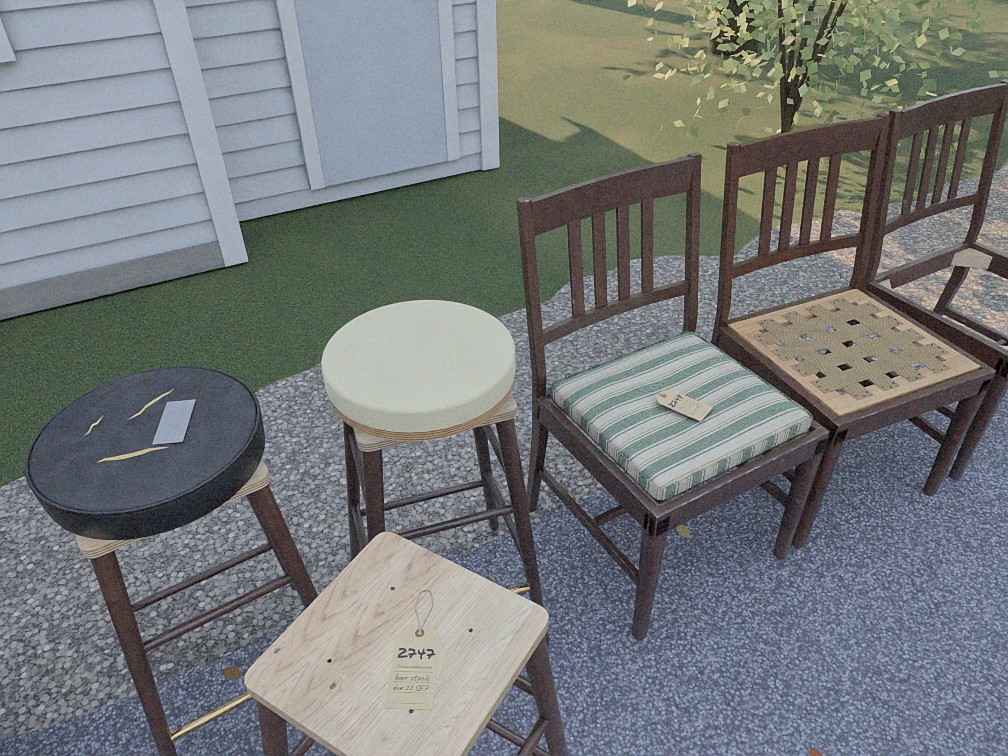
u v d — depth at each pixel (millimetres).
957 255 2405
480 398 1334
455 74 3726
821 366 1907
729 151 1844
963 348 2040
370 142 3716
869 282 2239
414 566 1119
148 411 1298
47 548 2073
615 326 2880
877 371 1885
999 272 2374
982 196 2341
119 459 1205
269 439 2409
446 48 3635
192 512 1187
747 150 1854
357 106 3592
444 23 3567
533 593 1687
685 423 1686
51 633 1858
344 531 2098
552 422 1808
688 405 1717
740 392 1753
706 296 3038
